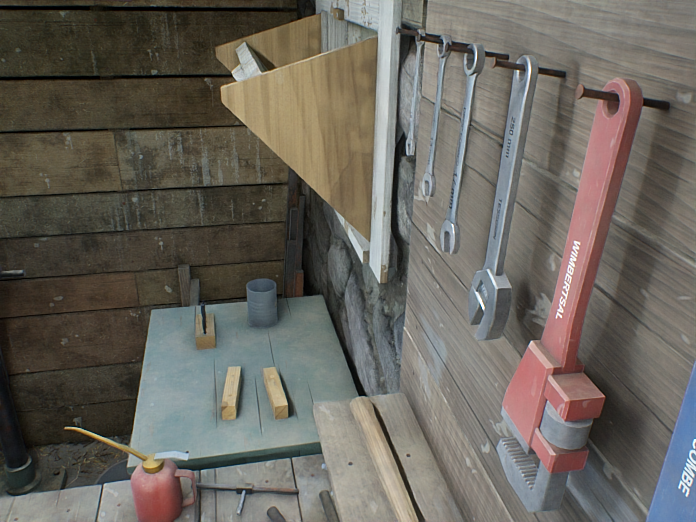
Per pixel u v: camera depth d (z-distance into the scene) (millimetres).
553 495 454
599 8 426
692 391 326
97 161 2091
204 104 2086
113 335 2384
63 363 2390
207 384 1484
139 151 2108
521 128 474
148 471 1075
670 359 382
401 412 947
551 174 511
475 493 722
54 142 2035
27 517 1118
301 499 1169
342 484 813
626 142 358
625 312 422
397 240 1133
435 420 848
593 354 464
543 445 437
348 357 1701
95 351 2397
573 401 406
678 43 356
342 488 806
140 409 1396
